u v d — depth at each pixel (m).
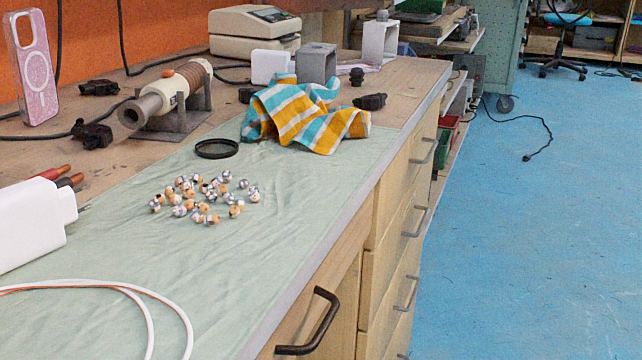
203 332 0.381
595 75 5.070
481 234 2.287
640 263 2.125
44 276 0.434
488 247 2.193
